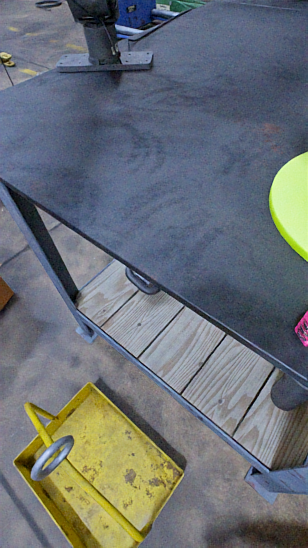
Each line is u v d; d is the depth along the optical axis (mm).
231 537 804
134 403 1020
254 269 292
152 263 303
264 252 304
